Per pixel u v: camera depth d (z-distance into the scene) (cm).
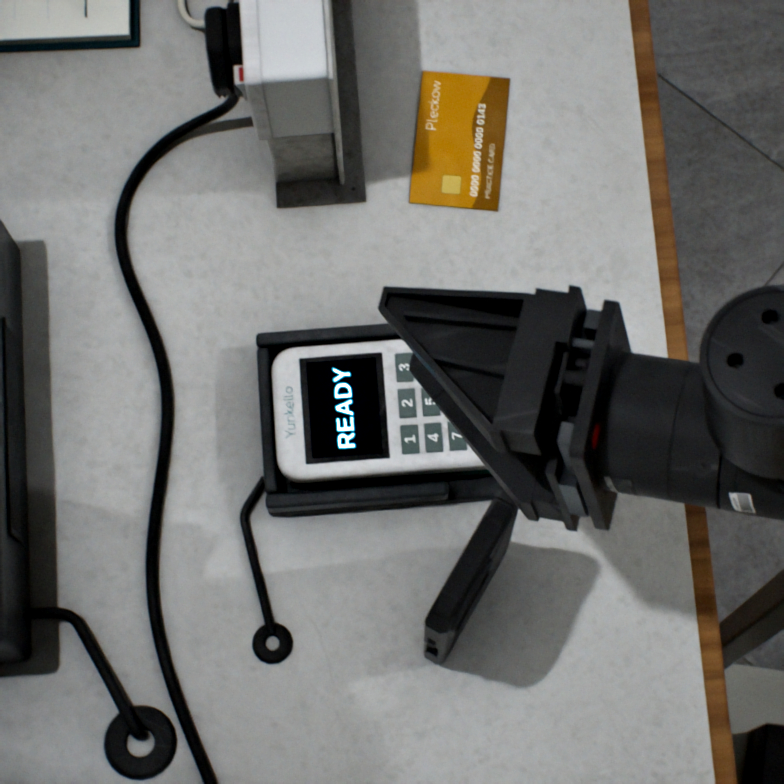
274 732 110.2
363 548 112.6
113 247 117.2
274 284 116.5
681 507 113.0
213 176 118.2
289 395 110.9
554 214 117.4
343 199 117.3
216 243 117.2
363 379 111.0
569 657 111.0
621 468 84.4
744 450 78.0
